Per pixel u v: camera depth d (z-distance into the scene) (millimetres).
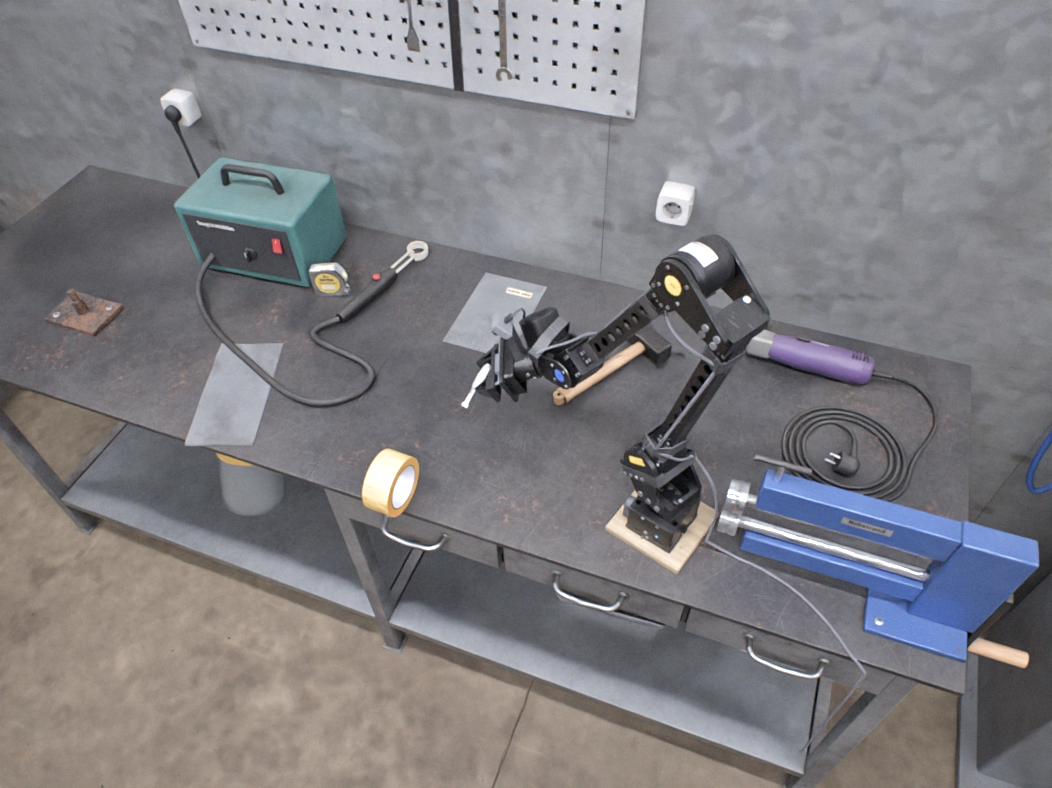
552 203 1676
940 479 1408
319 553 2150
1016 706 1780
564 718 2028
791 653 1332
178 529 2212
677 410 1115
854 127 1322
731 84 1346
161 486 2311
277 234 1673
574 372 1278
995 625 2157
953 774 1912
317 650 2166
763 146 1407
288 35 1587
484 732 2010
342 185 1865
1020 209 1320
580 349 1253
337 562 2130
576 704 2051
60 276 1850
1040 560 1931
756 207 1503
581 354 1256
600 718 2025
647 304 1041
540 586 2067
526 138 1579
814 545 1211
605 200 1622
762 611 1253
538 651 1952
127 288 1815
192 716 2056
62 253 1908
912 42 1194
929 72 1217
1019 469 1741
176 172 2052
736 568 1304
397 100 1626
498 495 1412
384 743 1999
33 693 2106
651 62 1369
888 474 1409
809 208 1464
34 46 1899
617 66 1381
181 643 2189
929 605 1193
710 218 1559
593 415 1528
